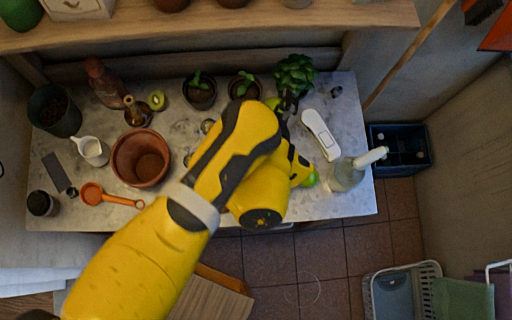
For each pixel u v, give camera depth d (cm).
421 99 143.5
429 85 130.2
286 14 62.1
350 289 166.2
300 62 85.1
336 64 104.3
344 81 104.5
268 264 169.3
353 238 174.0
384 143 188.8
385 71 117.7
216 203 43.3
